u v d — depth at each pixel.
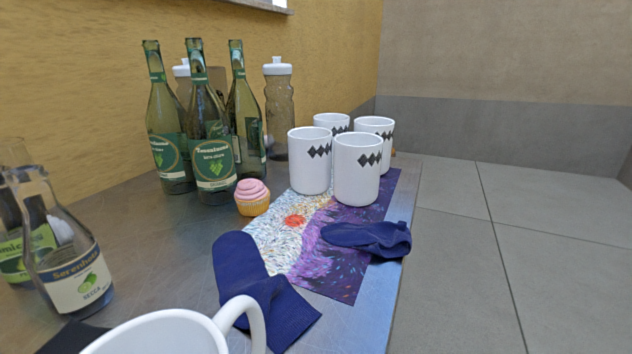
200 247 0.390
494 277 1.401
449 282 1.377
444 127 2.846
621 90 2.197
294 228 0.426
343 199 0.476
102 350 0.146
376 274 0.336
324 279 0.330
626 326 1.145
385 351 0.251
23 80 0.446
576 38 2.201
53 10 0.466
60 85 0.490
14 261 0.304
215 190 0.477
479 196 2.165
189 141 0.449
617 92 2.211
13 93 0.438
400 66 2.830
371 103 2.898
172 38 0.677
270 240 0.400
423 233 1.745
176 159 0.504
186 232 0.423
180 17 0.688
